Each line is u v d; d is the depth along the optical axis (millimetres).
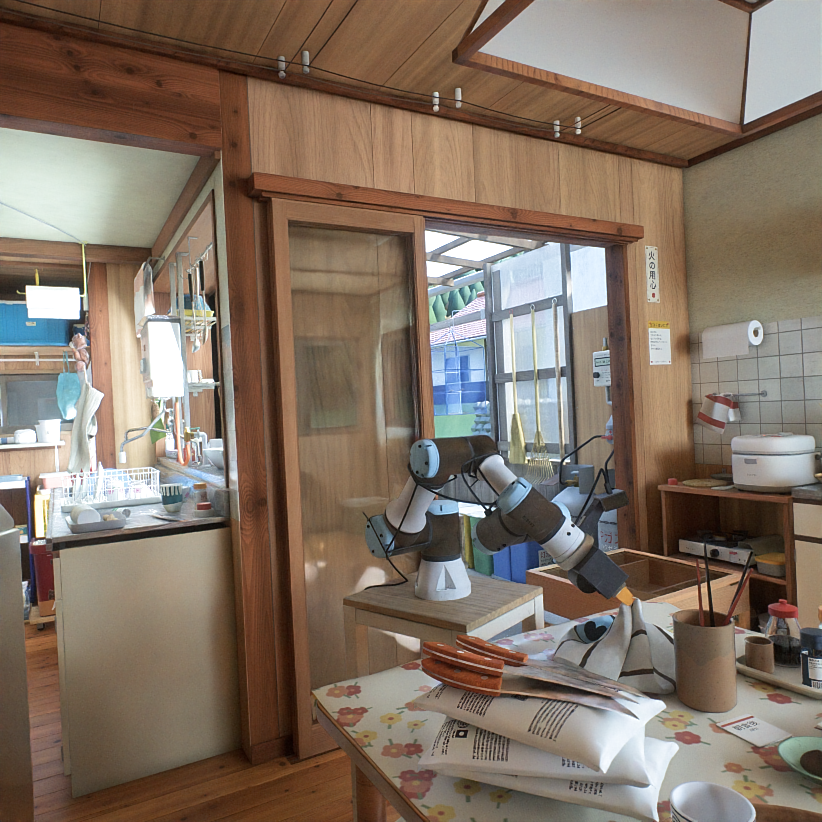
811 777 697
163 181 2490
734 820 570
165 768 2087
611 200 2953
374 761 805
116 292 3693
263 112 2161
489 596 1412
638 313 3027
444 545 1416
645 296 3053
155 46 1876
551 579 2505
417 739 854
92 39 1872
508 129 2622
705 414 3064
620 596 1017
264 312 2151
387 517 1333
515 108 2503
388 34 1969
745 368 2949
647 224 3068
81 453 3625
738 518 3005
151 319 2815
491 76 2250
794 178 2718
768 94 981
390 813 1811
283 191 2097
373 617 1396
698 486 2789
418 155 2454
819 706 887
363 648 1448
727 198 2989
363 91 2202
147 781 2030
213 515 2257
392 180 2397
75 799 1951
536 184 2737
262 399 2143
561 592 2462
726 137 2886
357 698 979
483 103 2449
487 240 4347
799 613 2236
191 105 2018
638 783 638
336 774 2018
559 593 2471
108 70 1904
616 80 890
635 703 691
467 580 1436
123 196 2634
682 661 908
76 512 2083
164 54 1966
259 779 2011
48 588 3582
